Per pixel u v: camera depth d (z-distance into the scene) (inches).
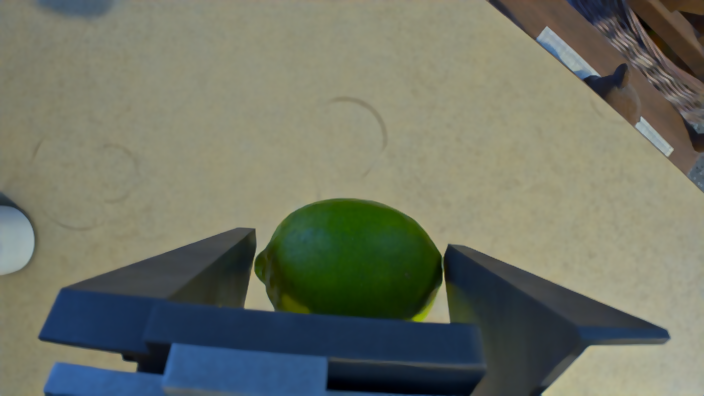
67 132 13.70
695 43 21.36
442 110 14.10
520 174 14.17
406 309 6.18
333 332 2.75
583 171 14.24
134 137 13.77
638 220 14.29
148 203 13.77
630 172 14.29
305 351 2.65
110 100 13.76
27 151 13.65
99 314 2.85
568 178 14.22
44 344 13.60
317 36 14.00
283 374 2.54
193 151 13.83
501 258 14.12
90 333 2.75
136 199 13.76
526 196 14.17
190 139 13.83
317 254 6.08
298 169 13.94
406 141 14.05
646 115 26.85
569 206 14.21
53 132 13.68
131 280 3.34
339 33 14.02
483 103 14.15
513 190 14.15
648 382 14.26
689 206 14.36
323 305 5.99
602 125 14.28
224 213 13.85
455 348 2.75
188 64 13.85
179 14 13.86
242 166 13.88
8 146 13.62
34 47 13.68
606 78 20.78
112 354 13.68
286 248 6.33
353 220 6.31
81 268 13.67
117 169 13.75
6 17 13.66
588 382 14.18
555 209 14.19
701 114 33.70
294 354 2.63
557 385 14.14
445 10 14.14
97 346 2.70
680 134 26.92
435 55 14.11
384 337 2.76
